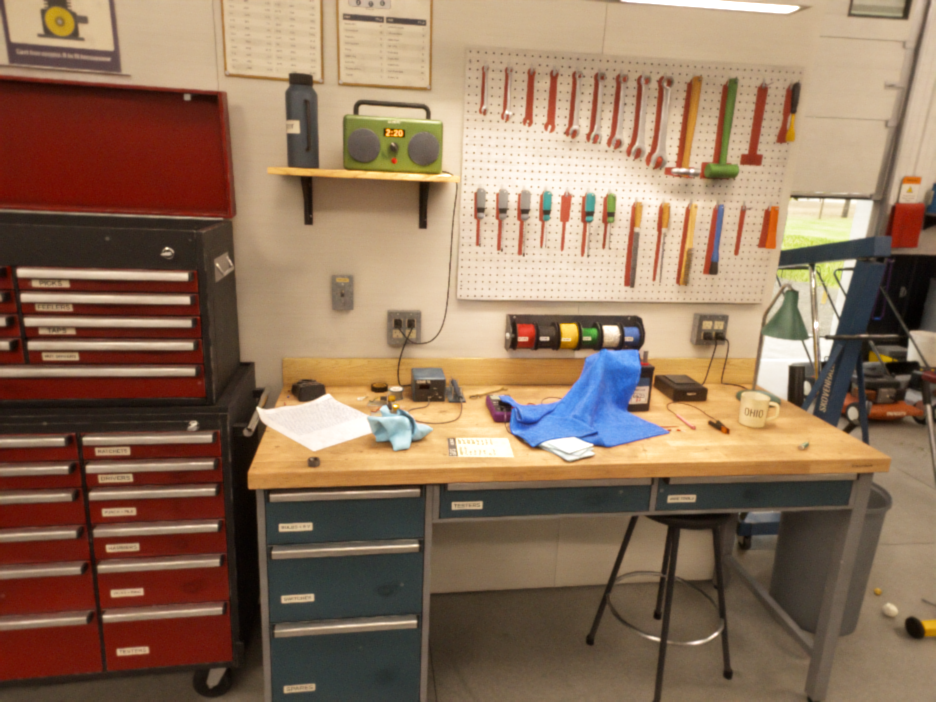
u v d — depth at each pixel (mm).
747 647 2403
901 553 3079
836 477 1887
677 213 2303
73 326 1698
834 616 2062
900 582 2853
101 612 1888
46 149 1948
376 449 1785
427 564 1802
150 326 1697
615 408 2117
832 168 5705
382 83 2062
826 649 2094
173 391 1780
